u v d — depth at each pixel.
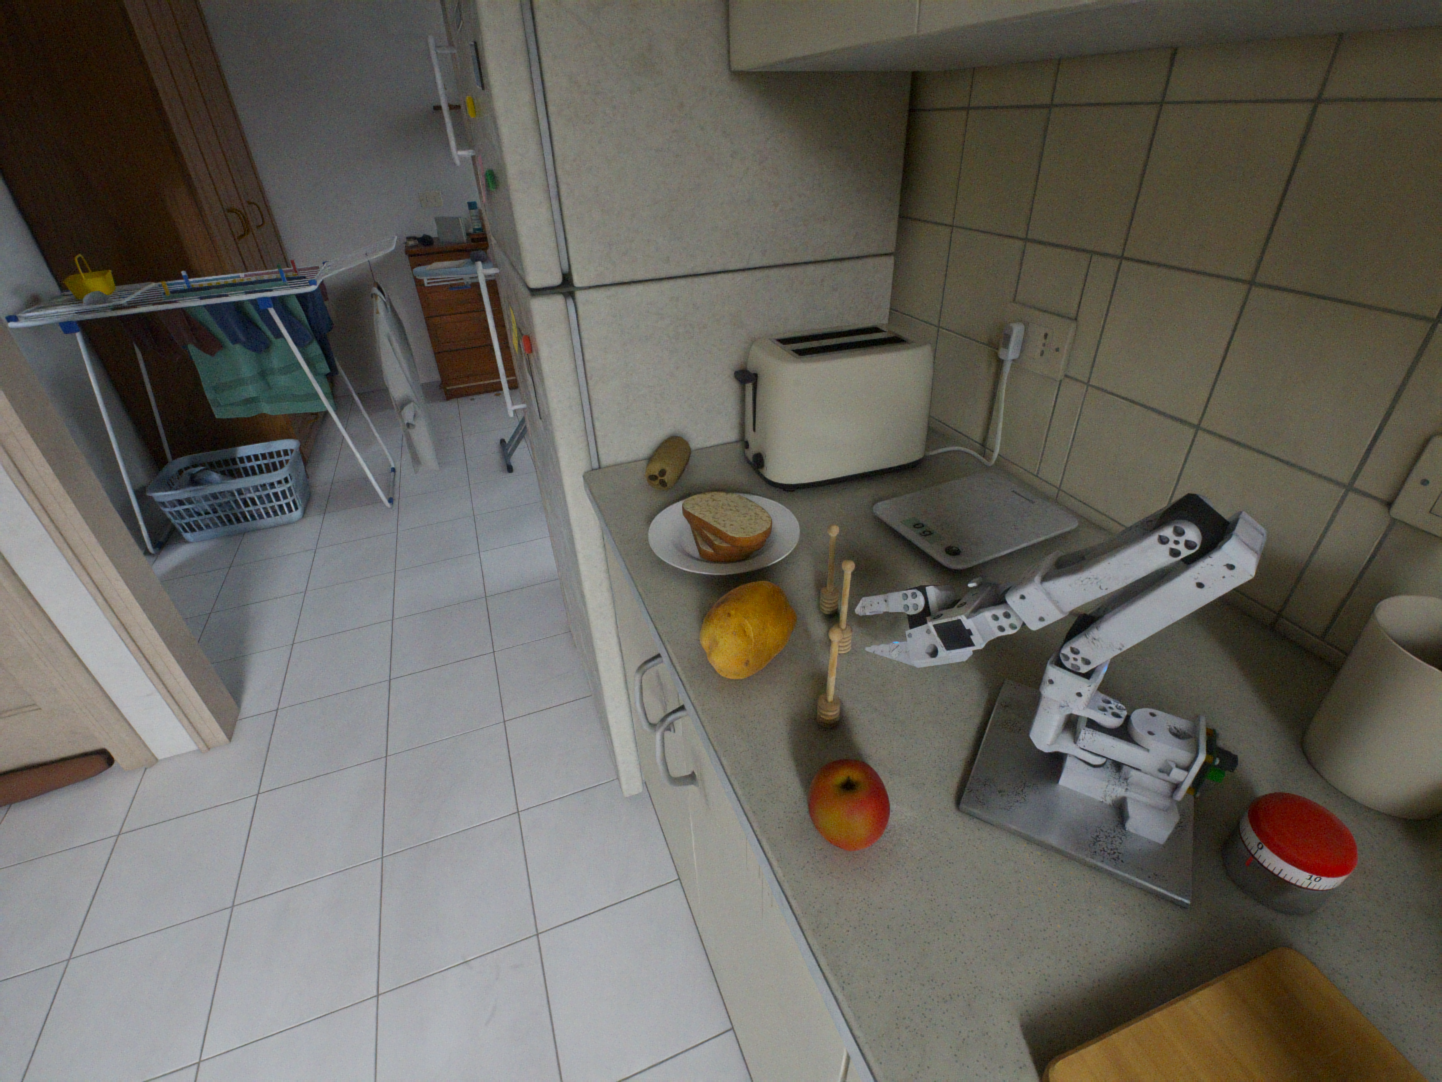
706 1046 1.130
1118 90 0.697
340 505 2.838
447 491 2.915
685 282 0.968
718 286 0.989
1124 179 0.716
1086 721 0.495
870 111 0.942
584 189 0.856
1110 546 0.444
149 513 2.673
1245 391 0.651
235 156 2.997
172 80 2.393
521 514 2.721
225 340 2.348
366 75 3.323
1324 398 0.588
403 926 1.318
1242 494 0.677
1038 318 0.861
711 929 0.997
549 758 1.667
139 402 2.665
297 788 1.607
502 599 2.235
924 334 1.101
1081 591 0.438
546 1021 1.169
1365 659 0.478
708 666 0.657
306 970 1.249
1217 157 0.623
